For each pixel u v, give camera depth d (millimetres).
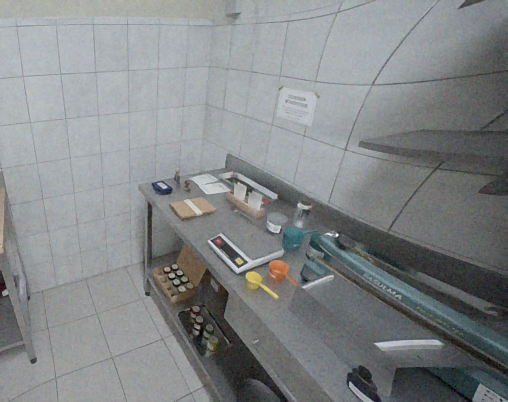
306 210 1184
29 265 1955
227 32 1649
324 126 1184
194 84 1881
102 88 1668
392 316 769
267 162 1535
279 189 1460
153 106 1834
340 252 840
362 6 1030
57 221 1902
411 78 950
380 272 788
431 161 945
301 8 1194
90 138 1760
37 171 1718
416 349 715
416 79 945
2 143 1582
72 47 1523
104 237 2100
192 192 1558
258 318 835
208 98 1934
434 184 951
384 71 988
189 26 1714
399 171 992
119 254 2218
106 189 1946
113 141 1825
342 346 744
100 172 1878
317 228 1228
